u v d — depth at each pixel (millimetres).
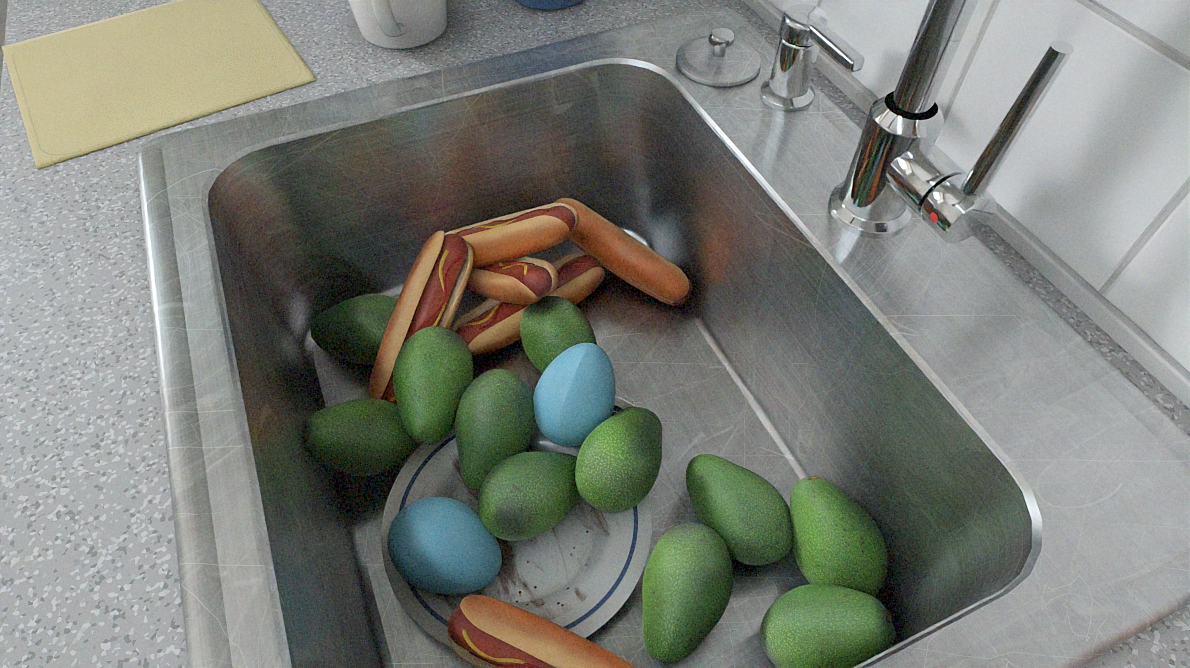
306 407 553
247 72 584
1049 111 429
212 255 462
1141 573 342
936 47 386
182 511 355
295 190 563
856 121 554
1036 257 460
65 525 354
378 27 589
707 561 461
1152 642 326
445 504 477
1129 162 396
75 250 465
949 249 469
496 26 631
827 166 518
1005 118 365
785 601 456
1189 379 398
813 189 503
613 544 512
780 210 497
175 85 572
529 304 626
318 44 611
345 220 600
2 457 376
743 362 603
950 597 418
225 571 339
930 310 438
